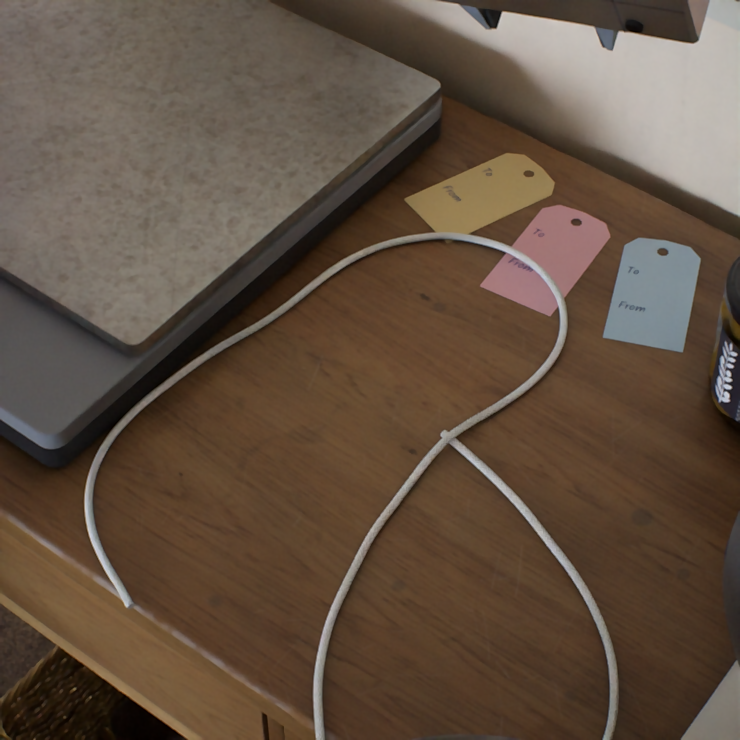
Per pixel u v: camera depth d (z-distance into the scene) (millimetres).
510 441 1062
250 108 1198
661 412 1076
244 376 1098
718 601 983
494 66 1258
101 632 1104
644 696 943
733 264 1024
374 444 1062
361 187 1182
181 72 1225
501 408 1079
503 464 1051
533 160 1228
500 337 1118
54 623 1149
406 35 1297
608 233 1178
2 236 1118
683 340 1114
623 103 1200
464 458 1054
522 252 1167
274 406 1082
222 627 976
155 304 1077
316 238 1165
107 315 1071
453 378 1096
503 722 934
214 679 1035
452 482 1042
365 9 1307
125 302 1078
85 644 1135
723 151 1168
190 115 1194
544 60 1223
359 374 1099
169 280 1090
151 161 1163
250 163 1161
